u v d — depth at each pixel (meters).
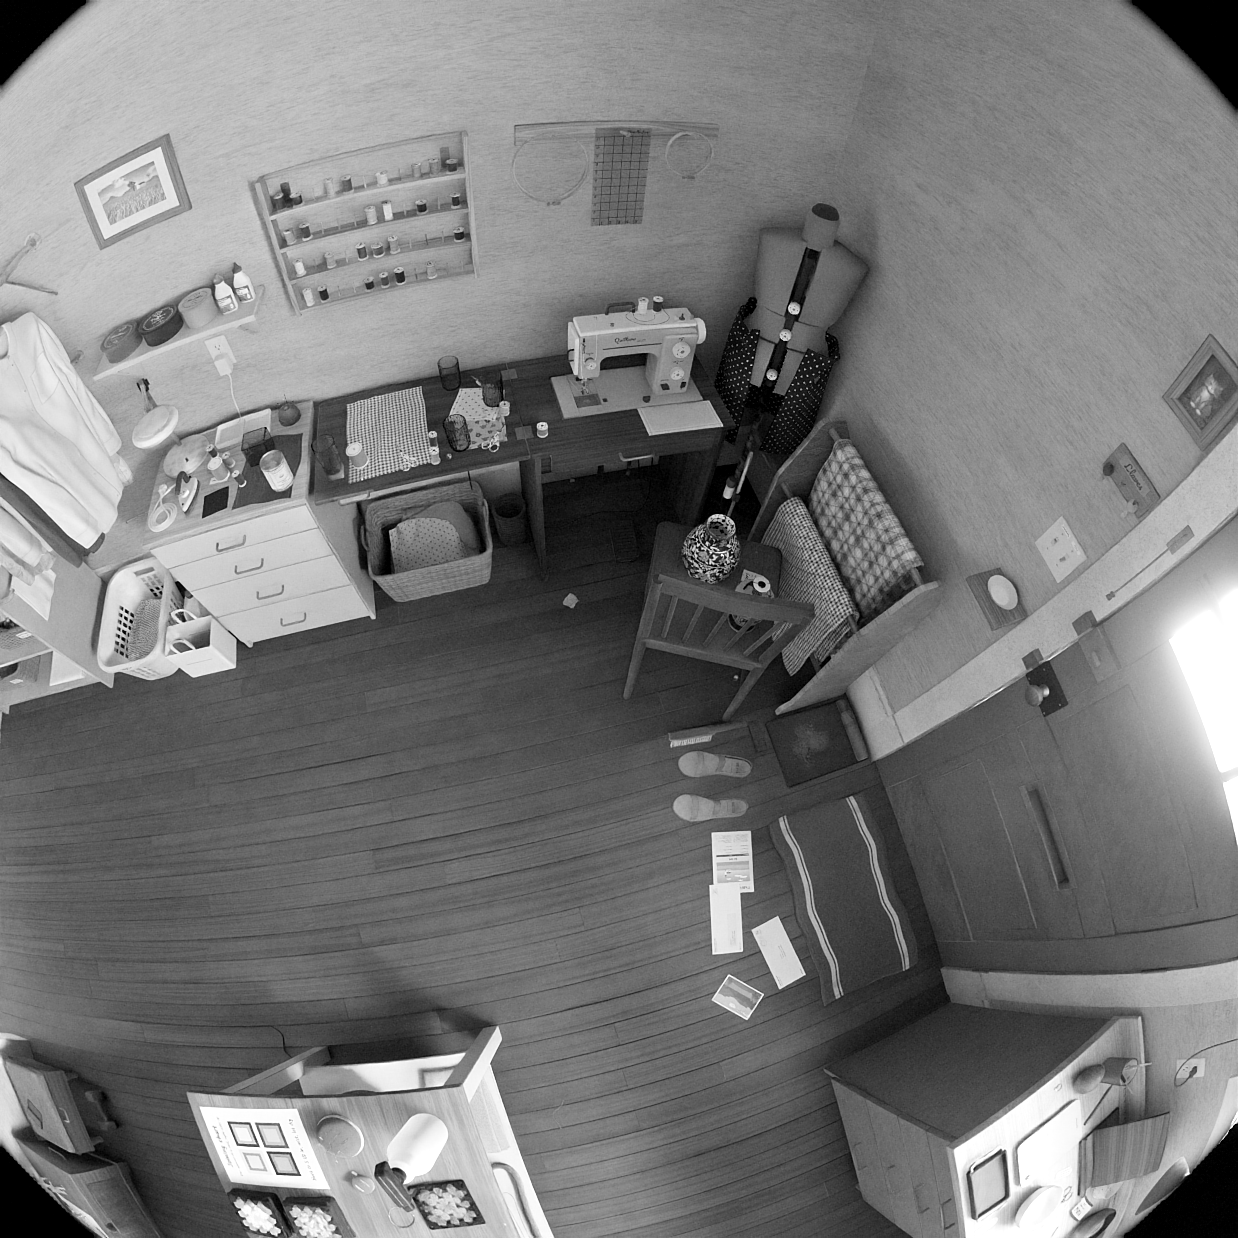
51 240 0.816
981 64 0.722
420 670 2.108
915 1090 1.105
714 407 1.762
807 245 1.354
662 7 0.878
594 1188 1.294
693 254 1.622
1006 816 1.362
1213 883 0.654
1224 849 0.640
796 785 1.975
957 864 1.592
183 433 1.604
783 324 1.568
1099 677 0.982
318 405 1.741
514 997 1.611
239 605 1.818
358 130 1.007
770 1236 1.182
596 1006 1.615
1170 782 0.813
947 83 0.850
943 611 1.552
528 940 1.704
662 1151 1.373
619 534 2.350
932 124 0.972
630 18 0.900
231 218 1.074
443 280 1.435
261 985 1.523
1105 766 1.000
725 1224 1.219
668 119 1.187
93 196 0.791
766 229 1.401
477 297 1.581
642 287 1.702
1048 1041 0.976
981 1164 0.694
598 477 2.402
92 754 1.805
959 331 1.205
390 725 2.004
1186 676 0.768
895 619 1.471
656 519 2.482
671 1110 1.449
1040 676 1.165
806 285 1.464
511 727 2.035
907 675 1.784
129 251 0.996
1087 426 0.923
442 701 2.060
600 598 2.291
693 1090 1.486
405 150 1.100
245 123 0.864
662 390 1.752
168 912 1.582
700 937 1.737
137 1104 1.159
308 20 0.688
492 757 1.981
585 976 1.660
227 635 2.026
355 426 1.652
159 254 1.055
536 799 1.924
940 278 1.198
